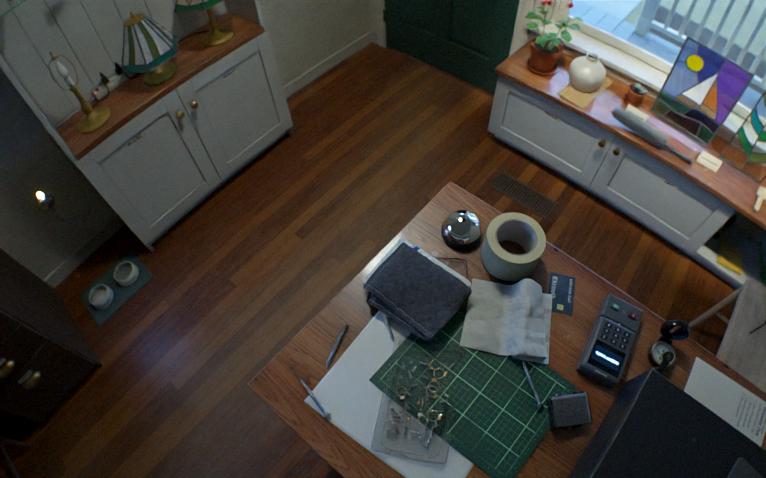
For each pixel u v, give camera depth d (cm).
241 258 194.8
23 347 124.9
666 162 157.0
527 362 74.7
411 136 232.0
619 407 64.4
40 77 131.1
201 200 212.9
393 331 79.1
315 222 204.0
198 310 181.4
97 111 145.0
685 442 55.4
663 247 190.9
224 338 174.4
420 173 217.9
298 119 242.6
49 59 130.3
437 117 239.6
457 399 71.8
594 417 68.9
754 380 111.1
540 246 79.0
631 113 160.4
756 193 146.5
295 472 146.0
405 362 75.5
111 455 146.9
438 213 92.7
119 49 152.5
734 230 183.9
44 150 150.9
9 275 139.1
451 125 235.9
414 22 246.8
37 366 134.0
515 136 211.4
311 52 247.1
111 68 154.5
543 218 201.1
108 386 162.5
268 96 202.2
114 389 161.9
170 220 195.3
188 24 171.5
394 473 65.8
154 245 200.2
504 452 66.6
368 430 69.7
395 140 230.7
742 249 178.0
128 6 144.1
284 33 222.1
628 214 200.3
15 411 132.4
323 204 209.5
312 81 261.2
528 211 204.0
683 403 58.7
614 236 195.1
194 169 191.3
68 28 129.5
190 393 161.8
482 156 223.2
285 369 75.7
